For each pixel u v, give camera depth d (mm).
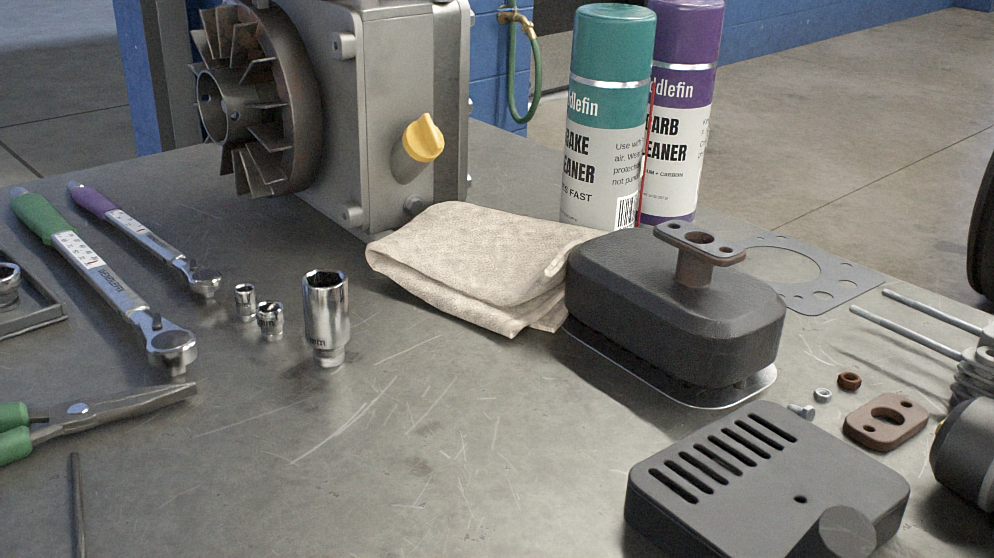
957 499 503
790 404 571
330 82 729
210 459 515
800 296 709
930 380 610
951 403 584
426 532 468
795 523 443
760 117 3932
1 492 485
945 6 6325
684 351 563
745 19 4699
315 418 552
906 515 491
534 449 531
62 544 453
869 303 704
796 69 4695
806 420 519
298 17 743
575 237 716
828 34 5348
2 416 522
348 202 749
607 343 637
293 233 786
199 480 499
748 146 3584
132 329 637
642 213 811
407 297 690
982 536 478
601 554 458
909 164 3453
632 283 594
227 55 744
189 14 2694
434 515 480
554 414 563
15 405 526
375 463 516
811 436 506
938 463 490
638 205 812
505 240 716
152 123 2819
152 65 2669
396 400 571
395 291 698
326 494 492
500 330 637
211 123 781
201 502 483
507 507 487
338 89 721
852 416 557
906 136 3757
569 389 587
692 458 487
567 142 733
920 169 3408
